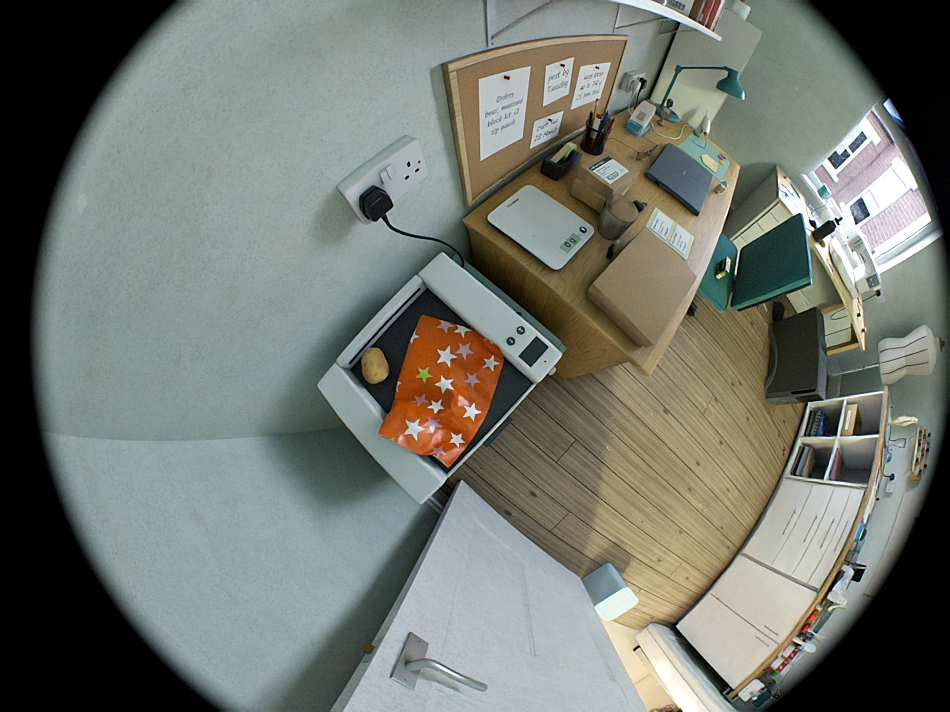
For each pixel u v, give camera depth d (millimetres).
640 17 297
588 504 1088
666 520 1030
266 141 171
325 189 297
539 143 596
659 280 491
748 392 1170
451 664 200
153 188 75
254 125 143
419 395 495
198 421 284
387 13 129
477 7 176
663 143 699
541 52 313
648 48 468
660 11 111
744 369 1206
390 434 420
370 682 99
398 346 526
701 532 980
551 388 1231
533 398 1223
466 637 286
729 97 710
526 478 1134
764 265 657
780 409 1117
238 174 169
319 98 181
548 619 484
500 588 545
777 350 1133
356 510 603
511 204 592
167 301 159
